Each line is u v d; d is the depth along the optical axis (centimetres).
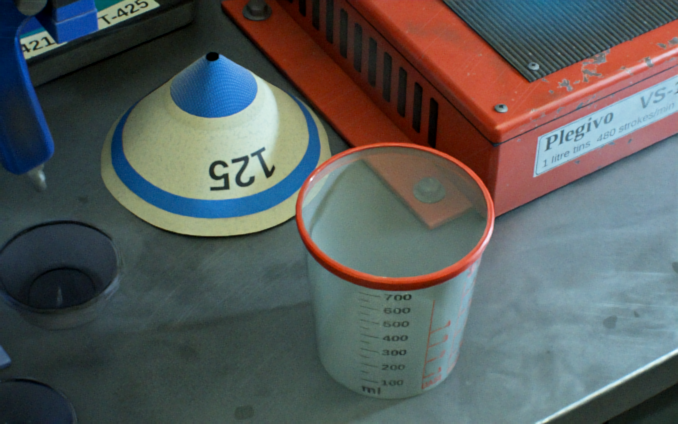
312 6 127.9
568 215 119.3
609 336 111.9
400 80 120.6
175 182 117.1
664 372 111.6
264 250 116.4
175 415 106.8
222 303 113.1
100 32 126.1
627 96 118.3
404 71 119.8
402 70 119.8
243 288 114.0
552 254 116.7
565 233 118.1
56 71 126.6
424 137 121.1
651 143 123.6
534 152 116.3
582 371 109.9
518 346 111.1
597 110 117.3
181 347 110.5
